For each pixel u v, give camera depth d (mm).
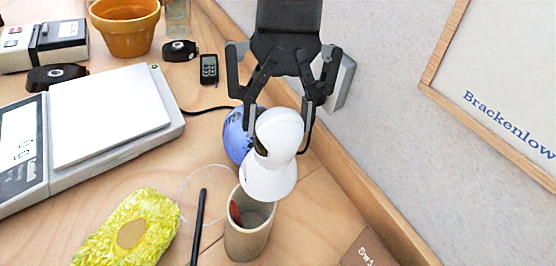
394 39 441
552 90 295
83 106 537
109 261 373
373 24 468
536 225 334
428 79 392
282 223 489
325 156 583
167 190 497
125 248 380
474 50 346
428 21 395
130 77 614
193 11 991
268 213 466
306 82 328
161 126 535
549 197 320
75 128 500
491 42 331
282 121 315
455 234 413
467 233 399
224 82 736
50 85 593
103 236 388
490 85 339
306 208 516
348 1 503
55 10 848
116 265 370
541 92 302
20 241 420
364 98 508
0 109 534
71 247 421
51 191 453
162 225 413
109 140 492
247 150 501
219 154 568
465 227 399
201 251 438
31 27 683
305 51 323
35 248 416
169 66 744
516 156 325
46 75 602
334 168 566
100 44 763
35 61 647
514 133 328
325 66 356
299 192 538
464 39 353
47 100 554
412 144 445
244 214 485
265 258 446
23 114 525
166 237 410
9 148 479
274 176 320
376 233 503
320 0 320
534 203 332
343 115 557
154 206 424
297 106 635
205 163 548
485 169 366
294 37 326
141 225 400
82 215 451
